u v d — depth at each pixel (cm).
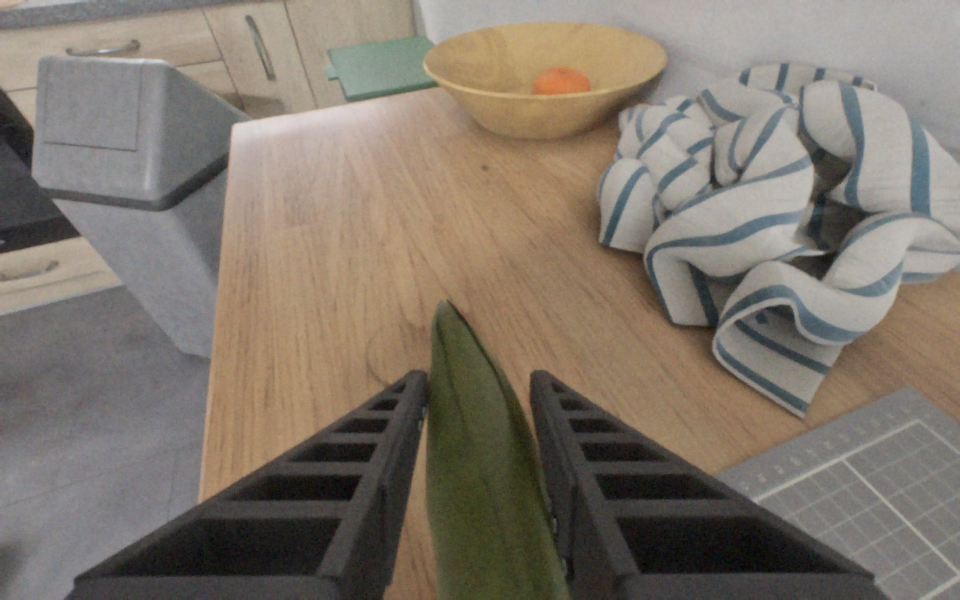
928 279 27.7
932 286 27.8
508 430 11.2
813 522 18.1
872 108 26.3
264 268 32.2
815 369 23.3
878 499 18.6
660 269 27.5
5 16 107.7
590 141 44.4
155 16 120.3
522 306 28.2
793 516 18.3
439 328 13.5
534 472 10.8
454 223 35.2
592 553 6.2
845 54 31.5
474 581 9.4
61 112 95.6
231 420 23.2
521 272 30.6
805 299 22.3
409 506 19.6
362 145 46.2
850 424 21.1
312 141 47.5
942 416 21.2
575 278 29.9
